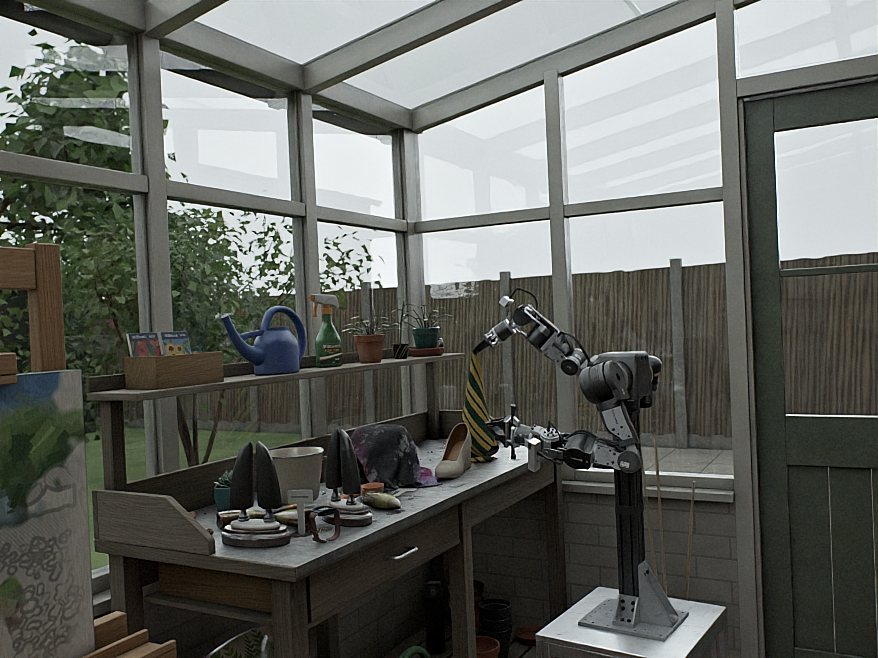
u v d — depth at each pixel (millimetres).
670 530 2740
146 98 2050
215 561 1618
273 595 1572
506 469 2410
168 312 2091
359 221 2884
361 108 2890
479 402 2567
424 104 3186
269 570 1549
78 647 1334
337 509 1837
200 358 1906
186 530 1654
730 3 2590
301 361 2443
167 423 2076
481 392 2584
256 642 1958
